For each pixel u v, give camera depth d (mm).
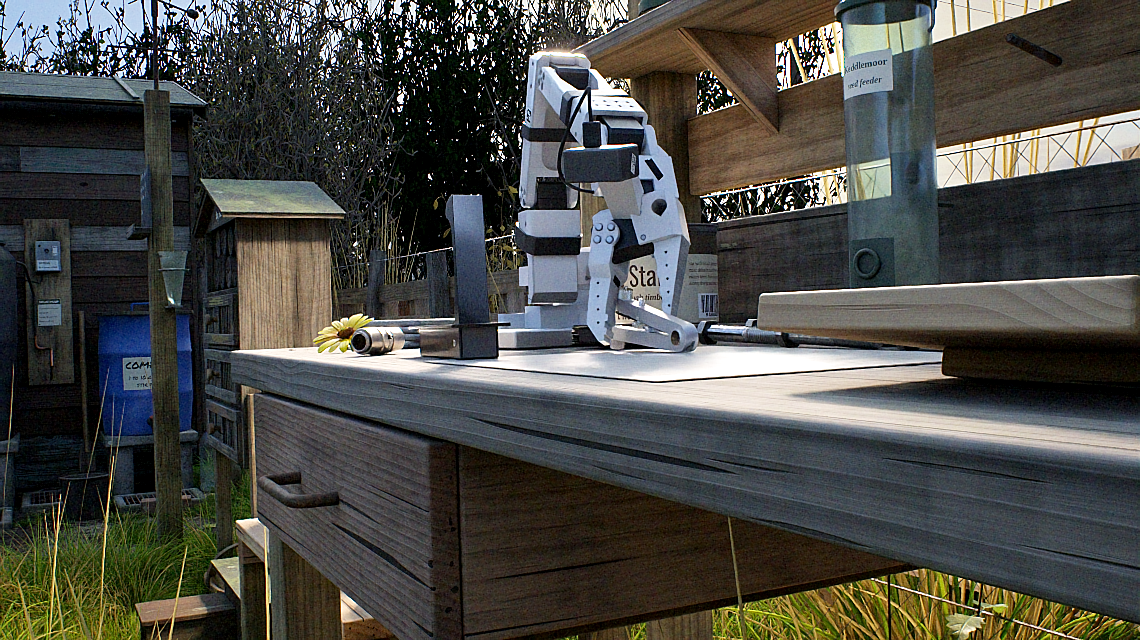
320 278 2868
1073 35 860
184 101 5874
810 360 587
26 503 4856
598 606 644
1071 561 225
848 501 287
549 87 907
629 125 821
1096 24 841
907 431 269
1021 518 236
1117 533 215
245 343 2774
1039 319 289
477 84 13705
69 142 5527
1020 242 914
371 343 884
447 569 600
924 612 1840
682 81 1372
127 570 3032
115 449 5112
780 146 1203
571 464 435
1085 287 275
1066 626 1766
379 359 809
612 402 403
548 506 629
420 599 611
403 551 637
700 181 1348
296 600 1136
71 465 5521
